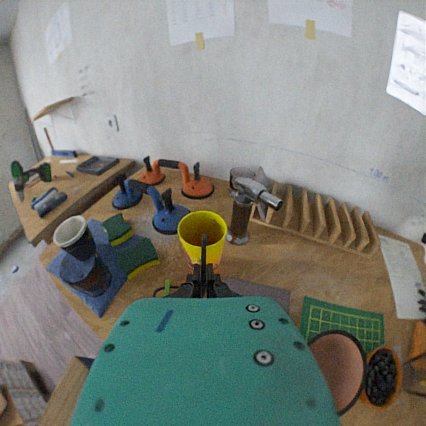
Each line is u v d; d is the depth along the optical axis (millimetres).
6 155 1106
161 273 332
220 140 508
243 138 468
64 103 655
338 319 218
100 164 723
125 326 64
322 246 358
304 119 348
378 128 243
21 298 862
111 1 237
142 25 310
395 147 235
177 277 325
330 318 225
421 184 217
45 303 898
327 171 399
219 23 259
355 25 115
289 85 310
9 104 880
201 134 523
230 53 314
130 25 314
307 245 366
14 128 1089
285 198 473
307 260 334
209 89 409
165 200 398
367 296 236
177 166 514
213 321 70
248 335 58
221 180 598
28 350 550
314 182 442
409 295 188
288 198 415
